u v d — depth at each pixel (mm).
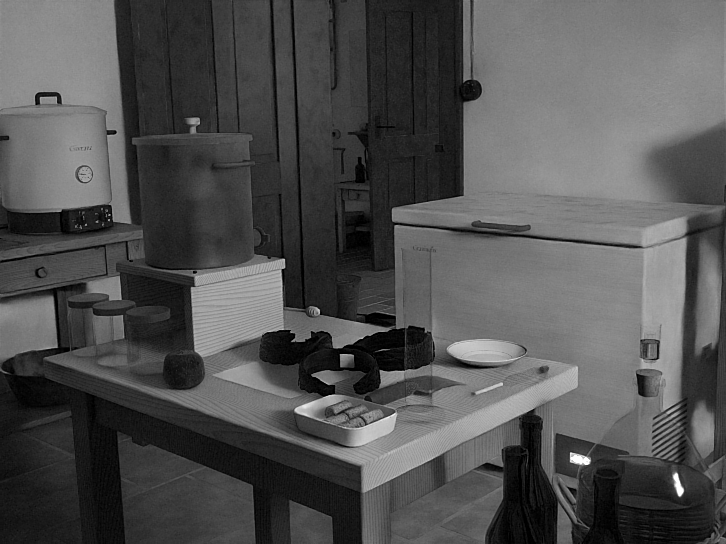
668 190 3151
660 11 3074
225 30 3895
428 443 1265
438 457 1364
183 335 1828
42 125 3038
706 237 2849
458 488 2925
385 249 6551
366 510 1228
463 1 3592
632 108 3192
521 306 2848
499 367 1562
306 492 1317
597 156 3309
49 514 2822
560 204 3089
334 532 1267
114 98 3732
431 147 6689
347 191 7188
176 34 3698
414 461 1246
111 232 3145
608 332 2659
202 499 2895
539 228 2746
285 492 1350
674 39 3057
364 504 1224
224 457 1438
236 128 4016
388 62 6348
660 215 2761
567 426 2804
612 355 2662
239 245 1714
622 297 2611
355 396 1431
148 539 2643
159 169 1653
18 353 3449
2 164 3114
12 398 3329
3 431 3011
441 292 3055
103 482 1720
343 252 7320
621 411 2671
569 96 3347
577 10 3274
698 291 2849
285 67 4201
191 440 1492
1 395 3367
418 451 1250
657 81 3118
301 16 4305
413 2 6404
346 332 1818
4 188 3132
